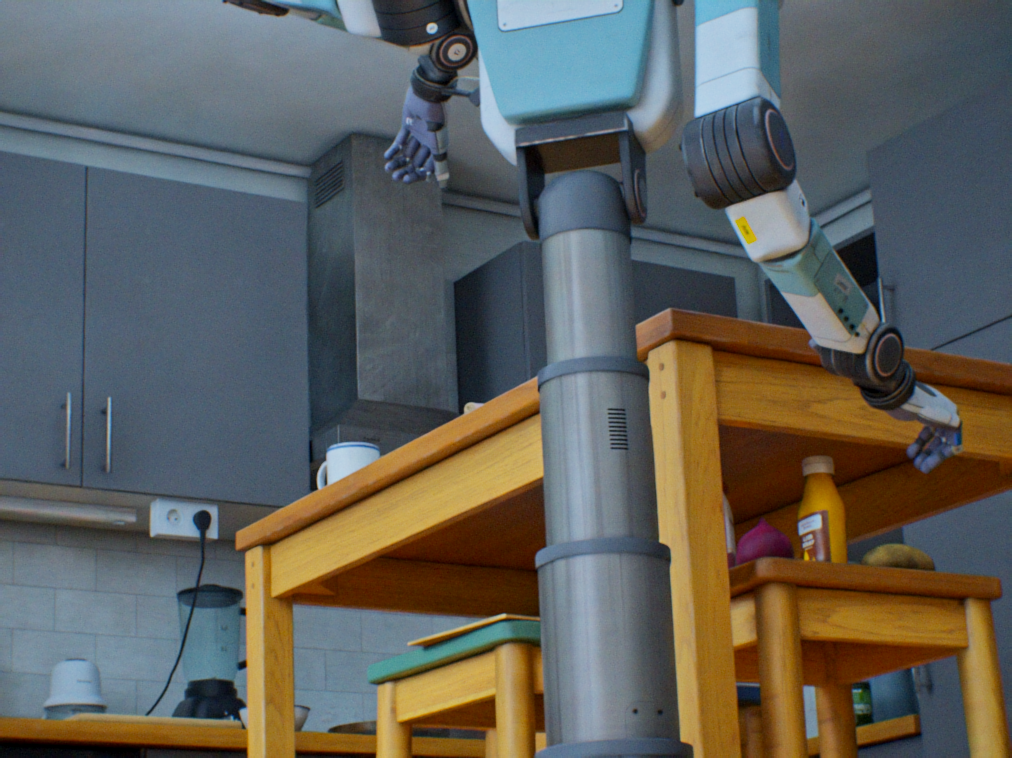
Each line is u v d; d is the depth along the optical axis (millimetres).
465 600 3696
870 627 2612
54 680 4890
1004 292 4709
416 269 5550
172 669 4925
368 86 5314
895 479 3199
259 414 5105
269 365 5153
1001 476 3008
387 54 5150
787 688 2513
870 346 2466
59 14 4883
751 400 2655
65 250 4965
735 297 5939
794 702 2512
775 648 2523
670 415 2586
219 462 5019
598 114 2483
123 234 5050
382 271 5497
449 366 5827
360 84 5301
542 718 3206
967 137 4865
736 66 2344
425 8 2602
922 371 2774
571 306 2403
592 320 2392
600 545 2298
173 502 4965
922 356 2780
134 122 5454
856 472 3237
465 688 2927
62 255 4957
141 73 5190
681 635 2516
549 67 2477
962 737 4658
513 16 2504
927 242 4940
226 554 5349
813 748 5045
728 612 2529
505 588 3743
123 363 4963
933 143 4961
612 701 2252
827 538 2726
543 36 2489
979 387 2846
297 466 5119
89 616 5126
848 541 3281
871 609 2621
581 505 2327
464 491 3011
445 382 5503
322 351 5561
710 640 2506
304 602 3543
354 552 3267
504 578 3747
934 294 4901
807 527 2754
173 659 5204
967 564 4709
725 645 2515
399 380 5436
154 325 5028
